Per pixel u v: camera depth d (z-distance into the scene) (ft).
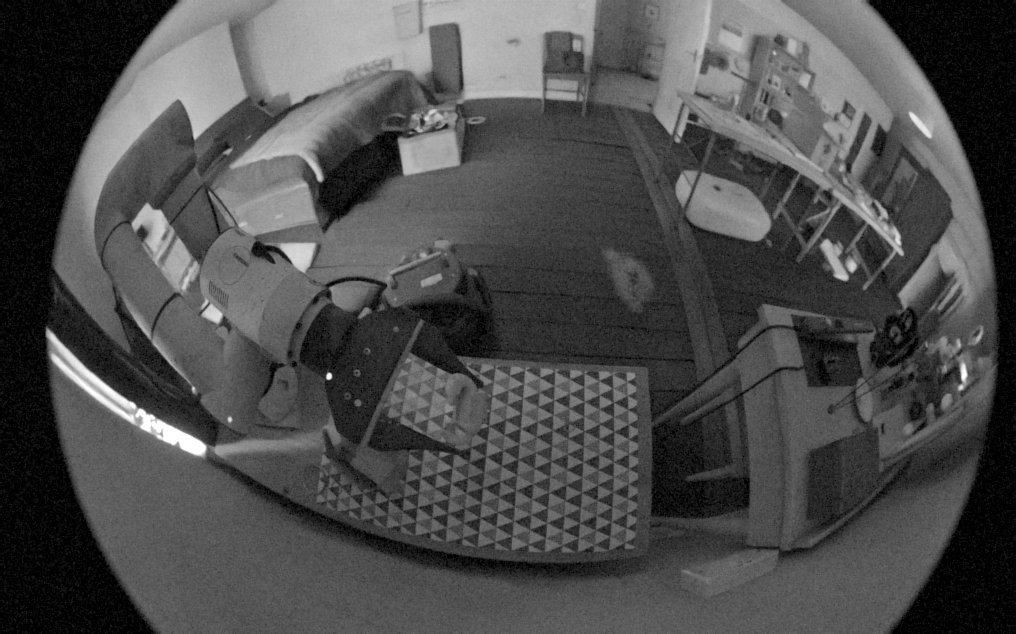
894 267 4.673
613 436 1.684
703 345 4.026
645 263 4.756
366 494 1.480
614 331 4.137
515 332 4.129
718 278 4.662
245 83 4.584
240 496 1.159
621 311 4.298
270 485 1.405
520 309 4.305
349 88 4.781
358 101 4.434
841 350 1.234
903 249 3.798
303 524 1.348
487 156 6.389
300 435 1.623
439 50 6.659
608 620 0.736
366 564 1.098
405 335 0.850
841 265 5.093
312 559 0.860
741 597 0.589
